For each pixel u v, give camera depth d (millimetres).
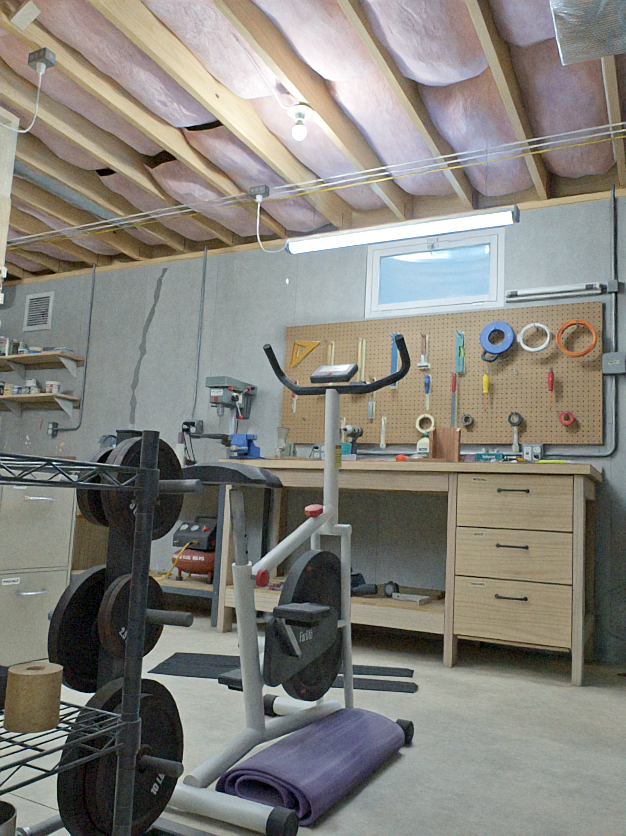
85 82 2898
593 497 3280
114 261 5301
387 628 3785
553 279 3621
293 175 3700
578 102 2966
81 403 5020
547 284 3632
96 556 4561
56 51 2754
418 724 2157
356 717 1881
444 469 3081
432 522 3748
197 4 2529
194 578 4215
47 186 3973
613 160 3549
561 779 1743
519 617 2889
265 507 4180
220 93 3085
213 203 4003
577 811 1550
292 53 2844
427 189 3900
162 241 4652
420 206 4198
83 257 5057
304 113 3009
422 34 2525
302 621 1558
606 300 3487
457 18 2456
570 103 2978
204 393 4550
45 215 4525
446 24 2471
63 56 2787
